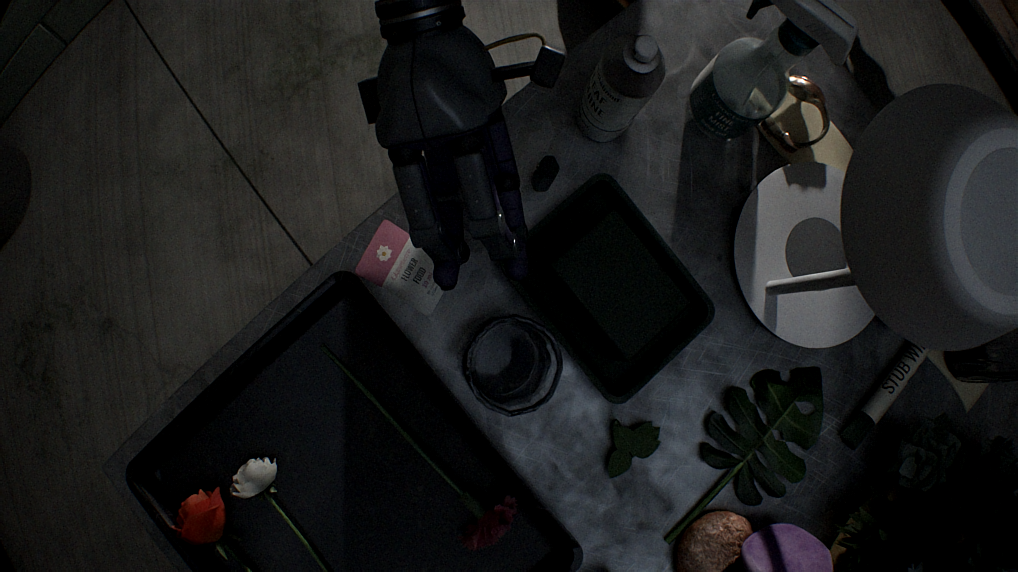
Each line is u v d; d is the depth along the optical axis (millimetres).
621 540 697
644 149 727
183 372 1533
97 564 1473
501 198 568
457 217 560
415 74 449
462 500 655
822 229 718
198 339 1541
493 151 547
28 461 1472
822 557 627
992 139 374
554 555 684
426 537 677
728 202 731
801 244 716
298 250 1575
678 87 735
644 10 738
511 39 476
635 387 677
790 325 710
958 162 382
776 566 618
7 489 1455
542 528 687
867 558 637
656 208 724
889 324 494
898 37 1749
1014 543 632
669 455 707
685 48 739
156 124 1565
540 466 696
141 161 1556
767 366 722
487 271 705
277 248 1571
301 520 668
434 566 676
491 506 685
